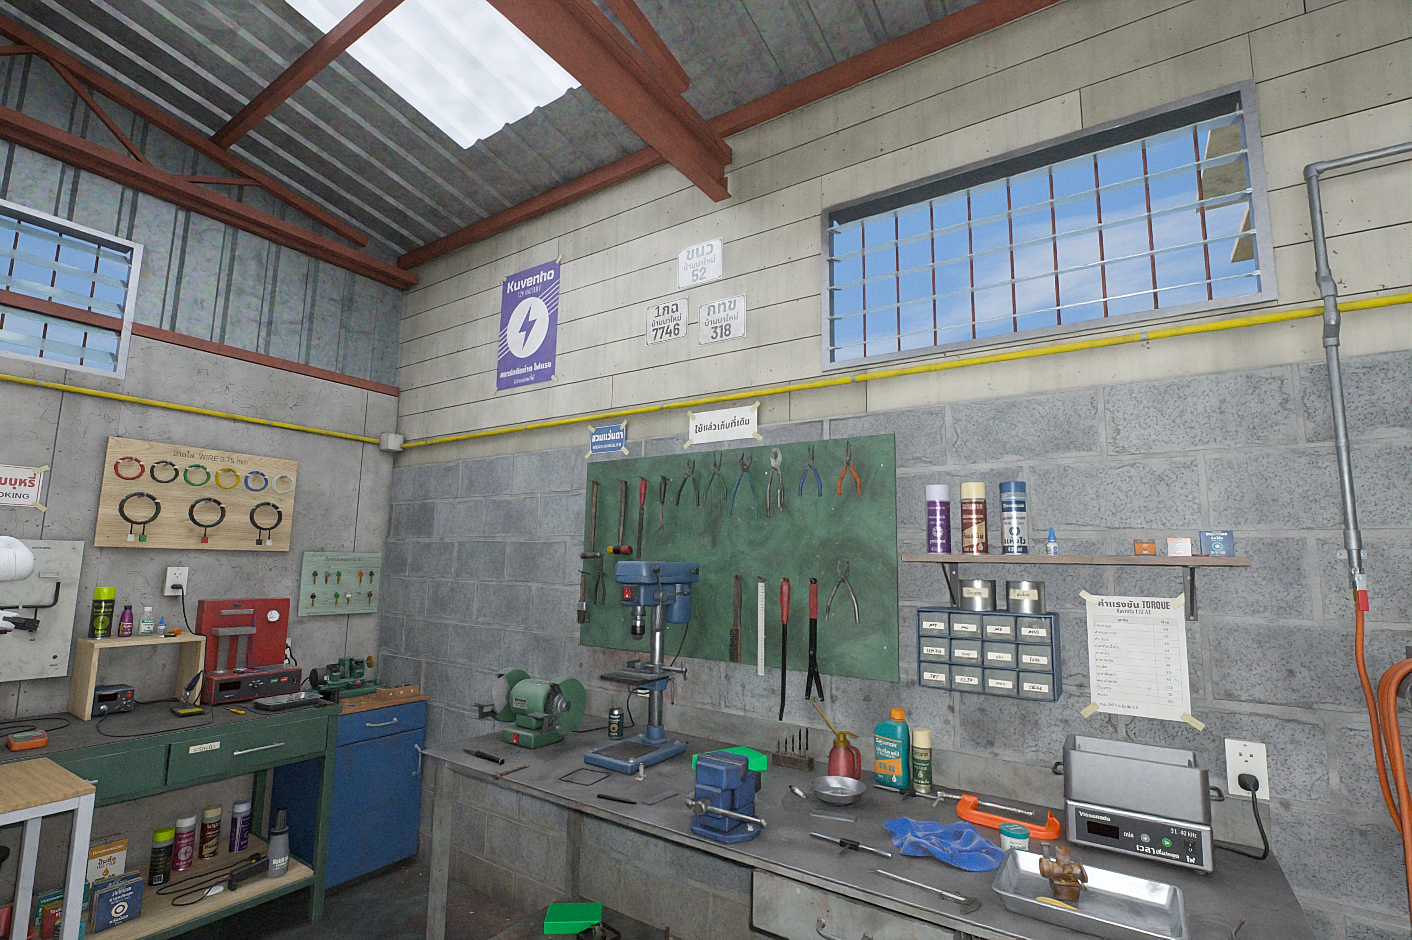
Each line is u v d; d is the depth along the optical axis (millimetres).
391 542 3521
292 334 3241
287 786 2914
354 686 3150
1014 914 1143
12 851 2289
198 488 2808
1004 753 1739
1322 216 1477
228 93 2683
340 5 2240
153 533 2667
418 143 2847
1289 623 1450
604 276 2847
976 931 1152
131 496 2573
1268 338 1538
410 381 3626
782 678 2041
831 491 2074
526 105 2585
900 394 2033
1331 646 1405
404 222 3426
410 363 3648
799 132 2360
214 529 2849
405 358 3684
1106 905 1171
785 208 2356
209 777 2271
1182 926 1038
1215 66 1661
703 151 2370
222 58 2510
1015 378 1848
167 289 2832
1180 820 1323
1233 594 1510
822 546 2069
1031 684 1584
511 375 3124
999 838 1466
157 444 2694
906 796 1726
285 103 2703
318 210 3246
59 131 2438
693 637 2305
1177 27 1720
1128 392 1677
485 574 3044
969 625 1680
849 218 2274
